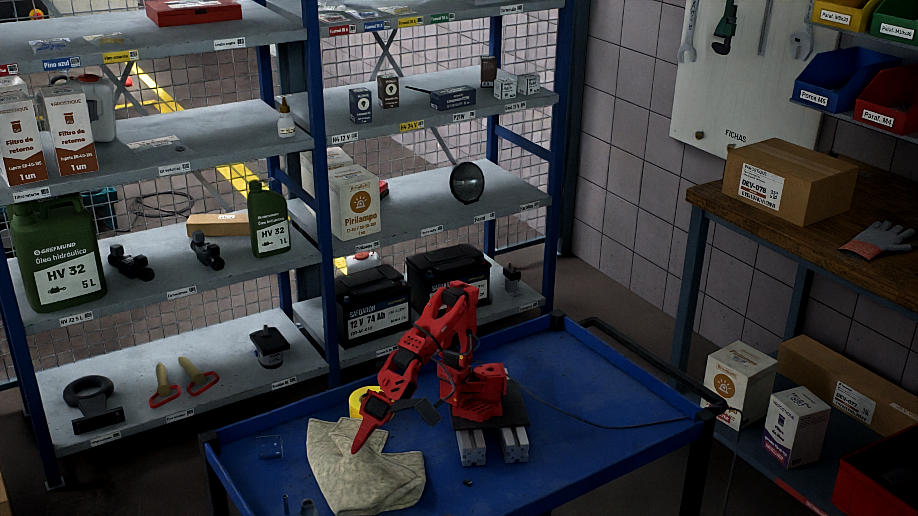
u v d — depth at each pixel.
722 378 2.645
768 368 2.621
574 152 3.850
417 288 3.302
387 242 2.955
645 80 3.408
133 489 2.677
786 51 2.812
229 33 2.451
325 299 2.918
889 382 2.708
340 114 2.860
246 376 2.969
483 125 4.475
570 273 3.907
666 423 1.664
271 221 2.763
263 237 2.772
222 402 2.869
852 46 2.616
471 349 1.525
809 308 2.994
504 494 1.490
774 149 2.415
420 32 4.800
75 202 2.465
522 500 1.478
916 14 2.365
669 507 2.635
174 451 2.831
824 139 2.790
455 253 3.357
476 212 3.129
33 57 2.206
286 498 1.427
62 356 3.294
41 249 2.407
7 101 2.247
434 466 1.550
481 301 3.382
